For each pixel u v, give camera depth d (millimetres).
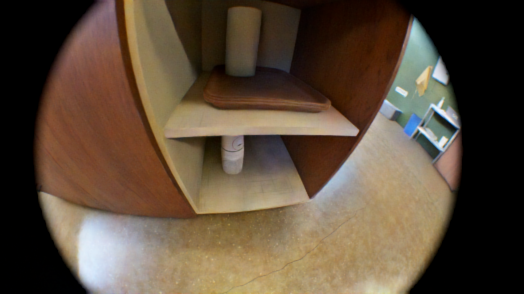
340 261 377
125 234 375
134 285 242
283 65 567
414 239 350
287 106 249
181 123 212
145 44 112
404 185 672
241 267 378
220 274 351
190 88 346
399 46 112
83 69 74
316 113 290
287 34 459
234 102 233
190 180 359
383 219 494
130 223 416
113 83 104
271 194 499
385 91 178
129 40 89
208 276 340
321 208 569
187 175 334
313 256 407
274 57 536
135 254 332
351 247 415
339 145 337
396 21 90
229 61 386
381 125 1506
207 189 491
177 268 340
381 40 144
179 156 281
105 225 367
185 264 358
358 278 304
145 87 136
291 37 469
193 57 358
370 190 647
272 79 424
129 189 256
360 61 218
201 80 411
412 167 852
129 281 245
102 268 231
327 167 391
